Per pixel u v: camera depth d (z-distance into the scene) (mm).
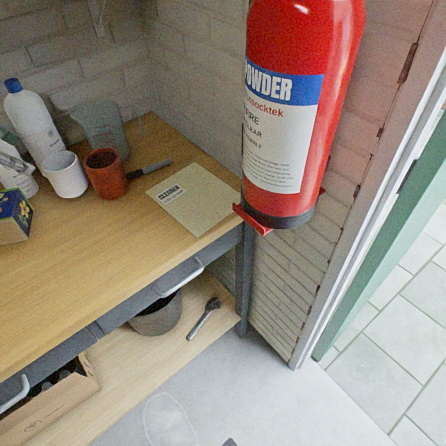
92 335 726
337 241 730
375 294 1604
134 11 889
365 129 532
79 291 658
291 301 1067
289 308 1114
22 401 1142
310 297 953
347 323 1317
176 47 847
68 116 937
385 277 1561
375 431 1236
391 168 541
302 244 847
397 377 1356
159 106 1128
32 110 744
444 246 1775
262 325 1405
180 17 770
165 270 712
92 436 1070
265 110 445
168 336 1279
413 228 1001
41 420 1041
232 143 868
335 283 821
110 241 739
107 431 1266
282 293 1088
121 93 999
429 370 1369
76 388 1050
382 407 1288
